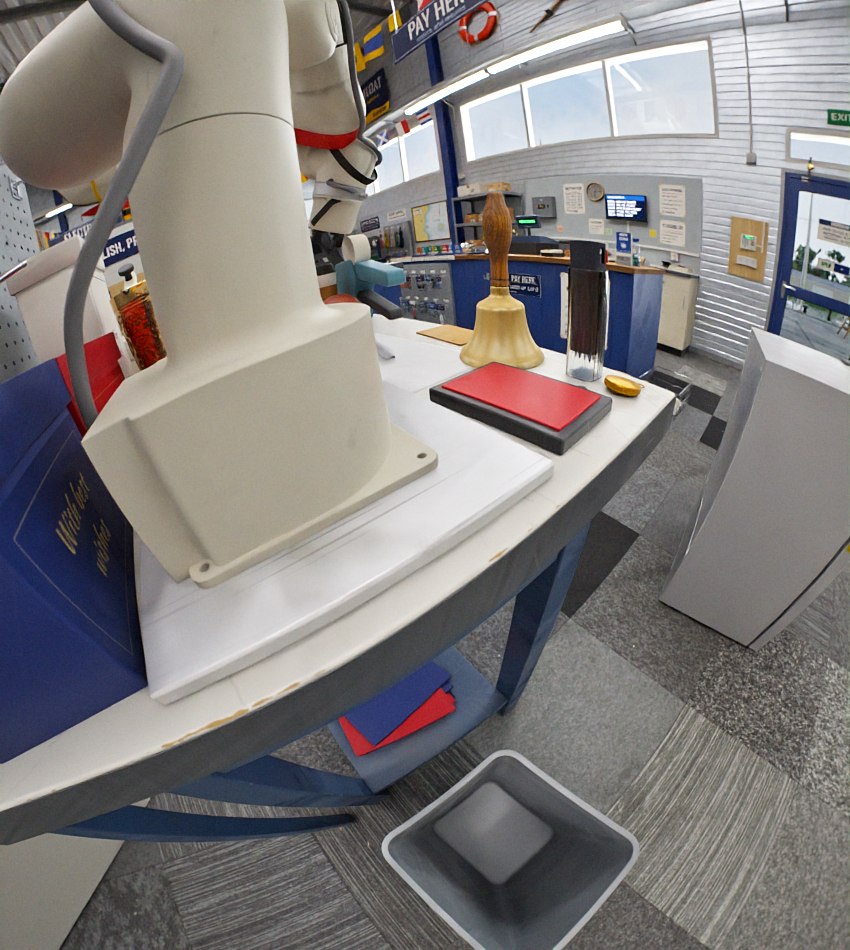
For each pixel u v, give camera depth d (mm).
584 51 1637
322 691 103
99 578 96
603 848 265
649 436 213
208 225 85
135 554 150
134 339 231
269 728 95
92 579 90
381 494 155
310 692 99
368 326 142
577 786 533
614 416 212
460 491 154
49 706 56
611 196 2651
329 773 382
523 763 376
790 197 1202
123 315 214
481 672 870
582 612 973
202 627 103
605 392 242
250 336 114
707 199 1887
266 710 90
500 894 308
